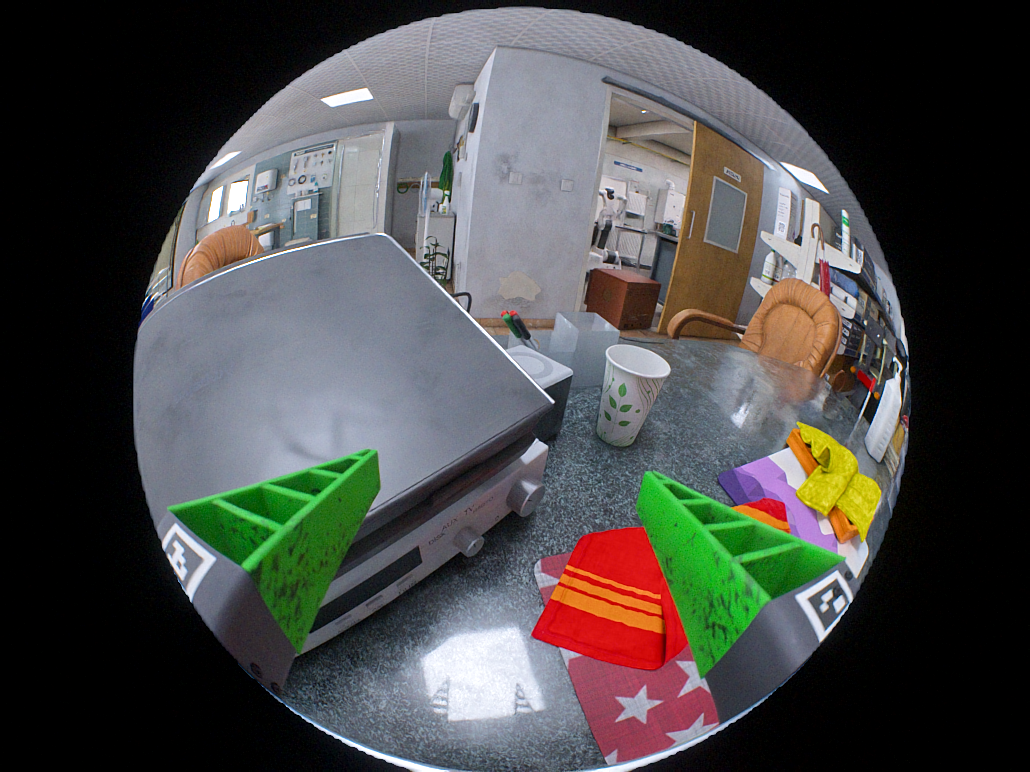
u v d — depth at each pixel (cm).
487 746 12.5
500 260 236.7
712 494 36.2
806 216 117.8
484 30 100.2
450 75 201.6
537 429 38.4
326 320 20.6
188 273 46.6
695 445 44.2
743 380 65.6
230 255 66.2
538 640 21.4
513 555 28.2
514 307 260.0
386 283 25.5
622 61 134.6
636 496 35.5
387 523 18.1
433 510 20.2
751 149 207.4
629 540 29.2
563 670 19.2
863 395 101.5
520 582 25.9
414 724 13.3
